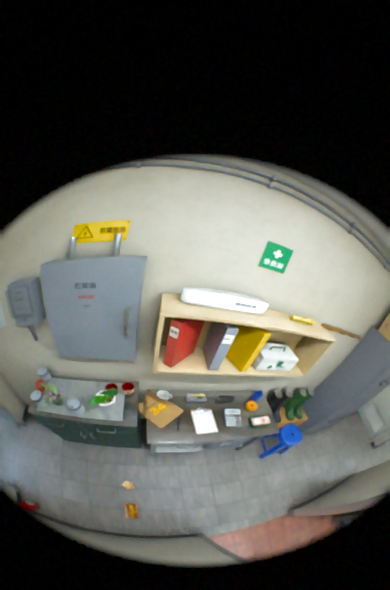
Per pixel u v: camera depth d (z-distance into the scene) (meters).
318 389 1.764
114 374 1.212
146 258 0.606
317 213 0.427
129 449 1.580
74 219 0.389
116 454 1.494
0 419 1.190
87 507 0.878
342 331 1.111
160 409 1.271
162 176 0.293
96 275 0.572
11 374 1.051
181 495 1.272
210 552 0.411
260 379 1.480
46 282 0.525
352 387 1.312
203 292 0.687
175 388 1.427
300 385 1.694
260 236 0.592
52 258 0.517
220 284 0.794
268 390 1.658
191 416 1.279
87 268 0.537
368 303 0.904
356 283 0.774
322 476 1.517
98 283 0.602
